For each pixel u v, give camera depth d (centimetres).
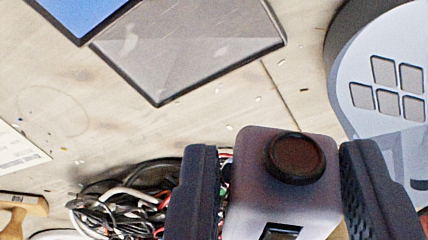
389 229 8.4
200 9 20.0
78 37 21.0
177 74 24.6
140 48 22.8
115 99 27.6
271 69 23.9
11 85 26.7
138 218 32.8
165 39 22.0
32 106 28.8
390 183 9.4
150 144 32.4
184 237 8.8
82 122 30.3
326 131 29.0
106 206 32.3
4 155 35.1
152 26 21.2
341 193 11.4
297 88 25.2
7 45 23.3
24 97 27.8
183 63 23.7
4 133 31.9
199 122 29.3
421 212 38.4
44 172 38.0
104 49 23.0
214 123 29.3
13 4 20.4
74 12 19.5
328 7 19.5
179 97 25.8
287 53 22.6
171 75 24.7
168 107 28.0
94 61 24.3
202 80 24.8
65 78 25.8
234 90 25.9
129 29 21.5
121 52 23.1
